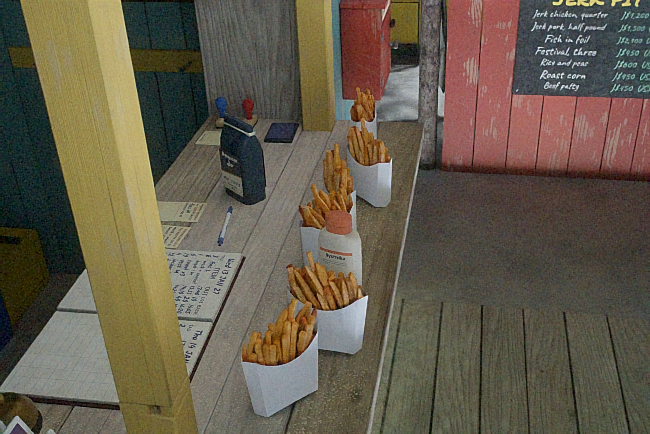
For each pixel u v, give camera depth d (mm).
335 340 1138
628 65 3167
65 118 731
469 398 2328
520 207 3282
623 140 3348
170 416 925
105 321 862
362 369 1126
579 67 3209
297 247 1413
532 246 3023
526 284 2811
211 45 1854
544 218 3198
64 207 2800
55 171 2723
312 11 1701
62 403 1087
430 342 2556
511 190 3411
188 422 976
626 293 2741
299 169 1680
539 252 2985
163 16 2342
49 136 2650
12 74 2548
